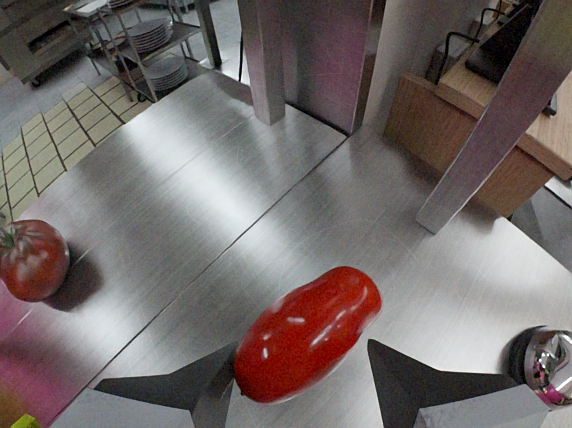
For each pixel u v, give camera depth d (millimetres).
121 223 280
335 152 313
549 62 89
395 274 238
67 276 249
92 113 2194
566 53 80
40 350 207
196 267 251
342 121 318
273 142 325
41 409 177
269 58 258
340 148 316
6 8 1812
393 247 251
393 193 281
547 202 454
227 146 326
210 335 219
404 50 300
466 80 251
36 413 174
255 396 92
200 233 269
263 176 300
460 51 393
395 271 239
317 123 339
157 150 332
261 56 251
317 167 302
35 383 189
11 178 1869
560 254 393
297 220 271
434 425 50
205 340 217
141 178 310
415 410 59
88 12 1431
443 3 300
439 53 397
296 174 299
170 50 2695
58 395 186
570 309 199
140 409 59
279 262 250
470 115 258
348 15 204
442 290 227
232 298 235
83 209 293
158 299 236
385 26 227
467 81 250
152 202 291
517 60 101
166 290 240
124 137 353
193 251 259
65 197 306
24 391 184
